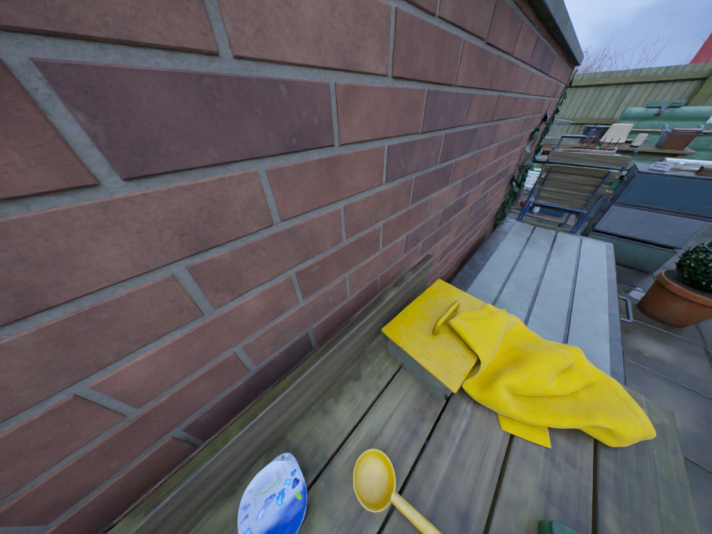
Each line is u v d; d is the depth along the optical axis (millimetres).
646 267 1827
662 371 1173
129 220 161
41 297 146
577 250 1122
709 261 1189
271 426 297
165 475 295
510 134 893
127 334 192
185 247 196
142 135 148
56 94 120
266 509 239
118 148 143
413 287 521
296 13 184
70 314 160
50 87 118
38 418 170
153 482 282
